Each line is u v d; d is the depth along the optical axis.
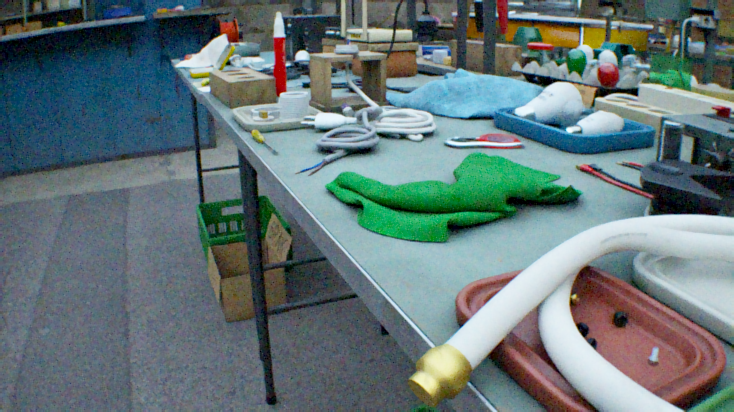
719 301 0.284
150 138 3.647
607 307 0.286
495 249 0.370
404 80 1.220
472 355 0.227
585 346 0.212
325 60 0.821
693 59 2.578
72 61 3.280
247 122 0.728
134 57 3.439
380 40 1.320
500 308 0.239
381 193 0.442
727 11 5.919
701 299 0.272
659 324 0.254
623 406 0.176
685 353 0.236
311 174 0.541
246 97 0.916
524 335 0.267
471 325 0.236
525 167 0.550
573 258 0.263
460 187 0.414
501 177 0.423
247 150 0.673
